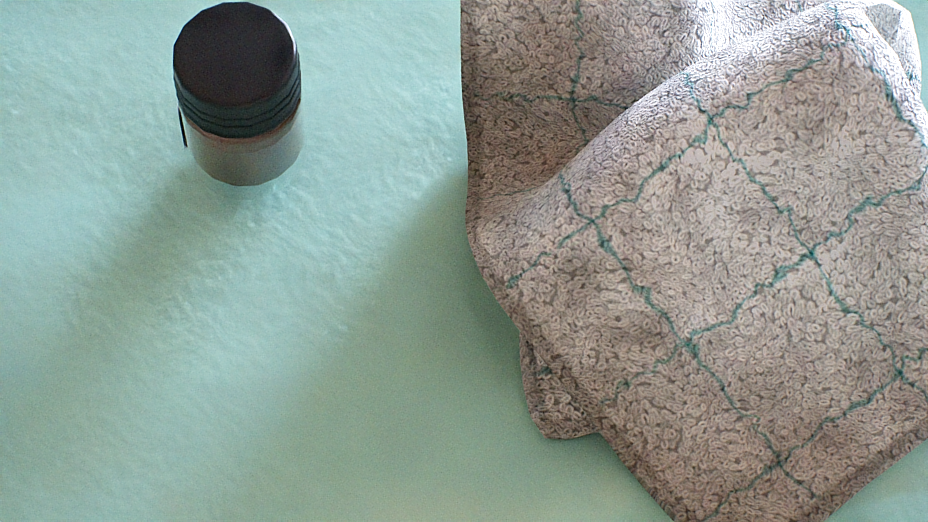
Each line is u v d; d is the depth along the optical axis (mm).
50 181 594
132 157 597
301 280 583
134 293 582
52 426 568
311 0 615
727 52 560
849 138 544
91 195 592
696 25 578
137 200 592
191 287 582
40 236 588
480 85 585
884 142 543
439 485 561
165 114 601
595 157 560
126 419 568
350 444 565
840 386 560
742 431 559
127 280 583
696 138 550
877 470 558
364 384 572
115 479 562
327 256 586
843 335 558
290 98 564
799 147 546
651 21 574
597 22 576
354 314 579
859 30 547
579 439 566
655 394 558
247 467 563
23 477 562
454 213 590
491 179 588
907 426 560
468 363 574
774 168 548
